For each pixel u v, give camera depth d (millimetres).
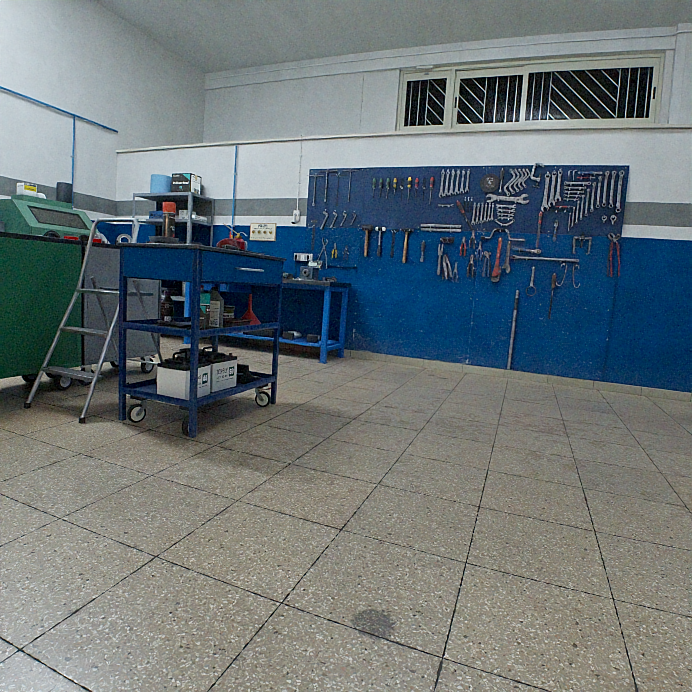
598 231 4037
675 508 1779
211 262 2160
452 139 4443
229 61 6918
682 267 3833
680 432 2902
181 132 7085
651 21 4972
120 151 5969
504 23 5372
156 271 2170
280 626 1042
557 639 1047
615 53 5306
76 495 1567
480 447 2389
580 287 4137
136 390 2294
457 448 2351
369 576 1255
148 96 6386
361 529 1502
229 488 1726
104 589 1111
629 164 3906
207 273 2142
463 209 4454
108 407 2605
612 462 2277
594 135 3984
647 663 975
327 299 4485
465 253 4488
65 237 3015
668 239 3852
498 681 919
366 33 5876
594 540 1510
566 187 4091
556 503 1779
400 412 2963
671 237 3842
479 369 4548
